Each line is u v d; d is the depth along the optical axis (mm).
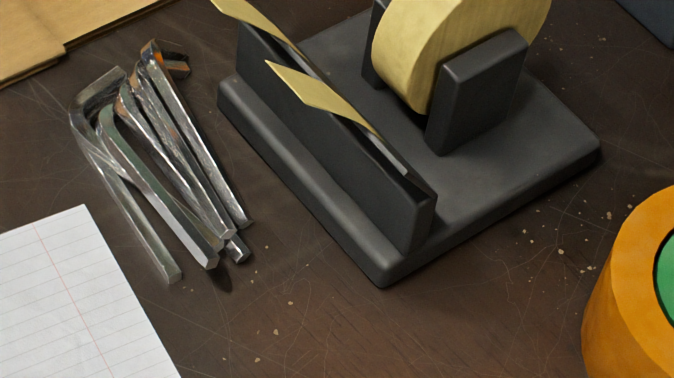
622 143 664
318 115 592
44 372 561
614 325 548
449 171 617
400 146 623
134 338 575
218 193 611
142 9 674
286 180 621
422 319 595
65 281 587
